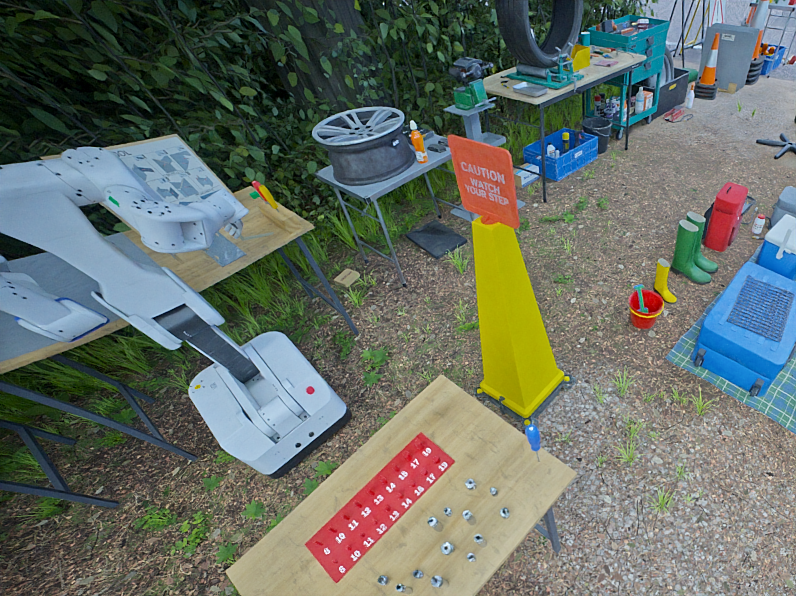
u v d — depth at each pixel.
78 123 1.796
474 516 1.011
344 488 1.049
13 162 2.081
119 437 1.985
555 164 3.240
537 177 3.398
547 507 1.025
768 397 2.109
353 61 2.425
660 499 1.777
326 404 1.819
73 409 1.483
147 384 2.160
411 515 1.011
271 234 1.748
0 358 1.320
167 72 1.934
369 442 1.128
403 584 0.915
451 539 0.978
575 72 2.672
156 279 1.329
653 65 3.526
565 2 2.545
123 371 2.118
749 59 4.535
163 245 1.127
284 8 2.112
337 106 2.629
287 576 0.917
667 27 3.385
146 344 2.275
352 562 0.933
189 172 1.763
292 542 0.964
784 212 2.808
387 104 2.847
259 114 2.359
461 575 0.930
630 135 3.951
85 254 1.204
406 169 2.174
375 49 2.950
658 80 3.757
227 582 1.592
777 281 2.201
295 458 1.832
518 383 1.773
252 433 1.625
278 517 1.739
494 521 1.005
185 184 1.760
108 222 2.394
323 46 2.378
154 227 1.089
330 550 0.948
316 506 1.019
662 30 3.353
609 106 4.020
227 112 2.477
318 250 2.740
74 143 2.109
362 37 2.511
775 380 2.171
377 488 1.042
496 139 2.811
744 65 4.497
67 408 1.471
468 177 1.169
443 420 1.168
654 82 4.092
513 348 1.613
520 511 1.019
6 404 2.008
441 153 2.287
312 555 0.947
